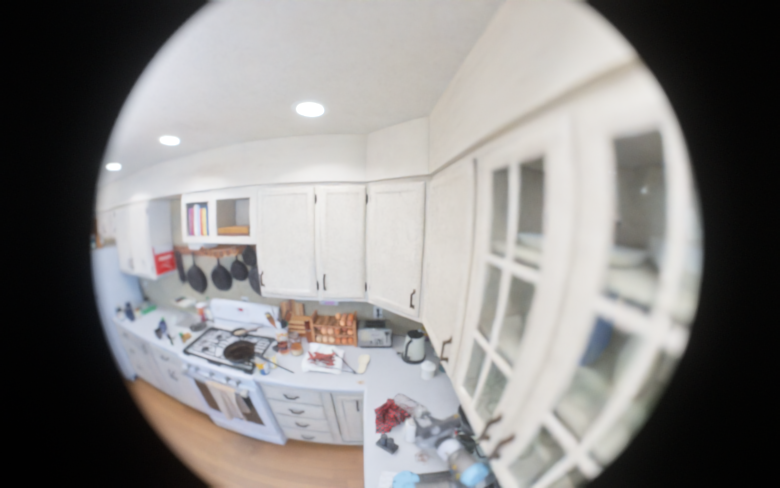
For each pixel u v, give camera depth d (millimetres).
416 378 1147
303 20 274
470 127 471
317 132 1059
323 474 873
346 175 1146
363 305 1617
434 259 848
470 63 410
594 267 169
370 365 1264
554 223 235
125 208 859
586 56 113
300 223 1164
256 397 932
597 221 163
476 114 430
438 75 542
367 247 1248
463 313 559
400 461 570
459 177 580
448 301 669
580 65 128
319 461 989
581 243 188
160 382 863
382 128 1045
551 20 131
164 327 977
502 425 275
